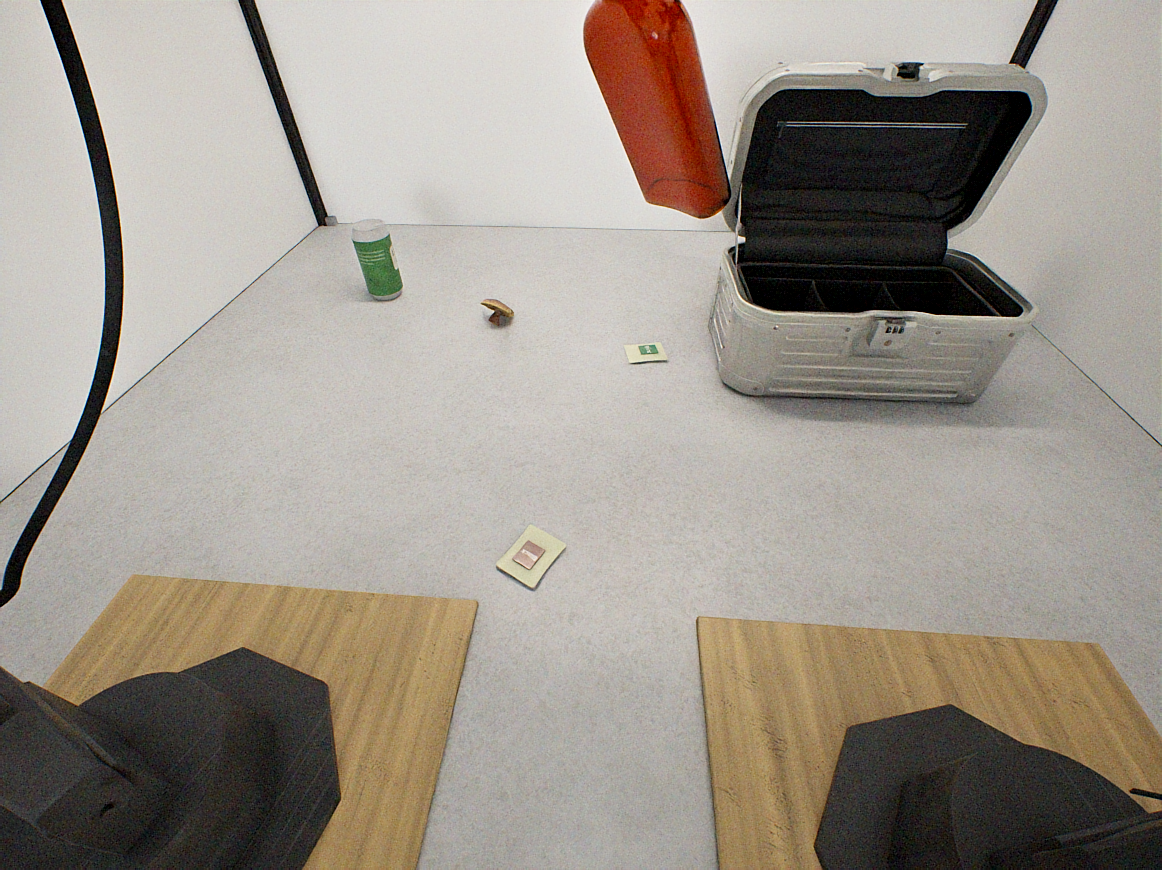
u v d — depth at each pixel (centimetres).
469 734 38.9
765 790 35.3
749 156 70.0
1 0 53.7
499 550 51.0
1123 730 37.6
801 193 73.2
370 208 112.1
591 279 93.6
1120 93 67.7
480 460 60.1
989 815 27.5
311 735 37.3
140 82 70.0
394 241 107.2
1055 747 36.9
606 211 108.5
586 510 54.5
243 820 31.8
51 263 60.1
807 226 72.6
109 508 55.3
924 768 35.3
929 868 28.0
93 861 26.4
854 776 35.0
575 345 77.7
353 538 52.2
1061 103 77.0
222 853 30.7
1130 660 42.3
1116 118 68.1
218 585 47.3
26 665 42.9
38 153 58.1
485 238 107.8
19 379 57.4
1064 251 75.5
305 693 39.4
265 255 97.2
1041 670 40.9
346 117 99.9
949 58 85.9
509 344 78.1
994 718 38.4
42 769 22.0
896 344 60.2
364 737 37.9
